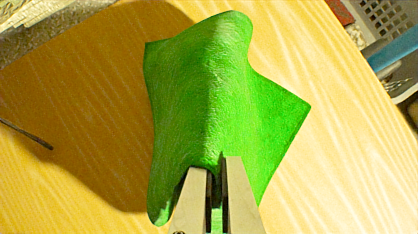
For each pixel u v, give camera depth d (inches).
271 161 10.63
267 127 10.83
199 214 4.06
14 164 10.57
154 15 11.56
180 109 7.06
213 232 7.01
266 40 11.53
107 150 10.75
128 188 10.58
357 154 10.98
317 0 11.86
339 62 11.49
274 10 11.73
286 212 10.61
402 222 10.65
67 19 11.55
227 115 6.63
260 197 10.05
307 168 10.86
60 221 10.33
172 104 7.73
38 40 11.39
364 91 11.35
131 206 10.49
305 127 11.08
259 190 10.00
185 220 3.94
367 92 11.35
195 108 6.67
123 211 10.46
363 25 50.45
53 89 11.02
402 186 10.85
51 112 10.89
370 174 10.89
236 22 9.44
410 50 17.42
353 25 49.07
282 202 10.66
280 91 11.16
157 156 8.01
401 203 10.76
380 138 11.10
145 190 10.59
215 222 6.36
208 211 4.71
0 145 10.65
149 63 10.56
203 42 8.26
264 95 11.05
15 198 10.39
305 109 11.09
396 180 10.88
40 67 11.13
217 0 11.72
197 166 5.42
